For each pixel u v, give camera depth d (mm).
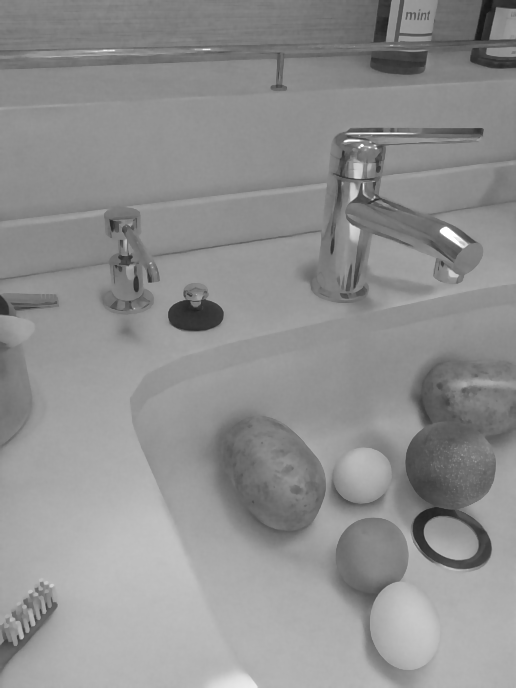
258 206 618
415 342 577
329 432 571
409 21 651
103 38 638
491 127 711
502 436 587
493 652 409
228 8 681
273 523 455
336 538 480
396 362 577
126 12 636
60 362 450
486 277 596
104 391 425
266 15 704
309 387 544
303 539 478
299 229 654
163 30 661
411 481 482
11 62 611
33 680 263
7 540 321
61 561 312
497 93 690
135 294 511
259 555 463
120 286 504
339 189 495
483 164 727
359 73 678
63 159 528
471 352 614
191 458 509
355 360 554
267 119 589
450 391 557
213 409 505
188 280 563
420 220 434
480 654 408
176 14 659
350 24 757
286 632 413
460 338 600
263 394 524
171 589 302
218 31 688
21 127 501
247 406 522
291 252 622
